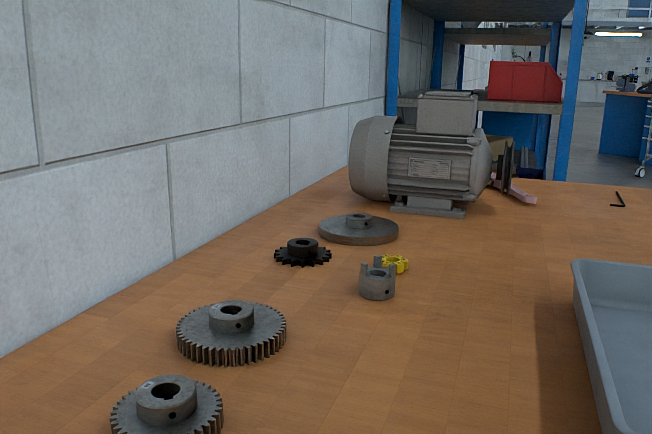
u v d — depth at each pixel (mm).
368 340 499
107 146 577
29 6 462
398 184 937
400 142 925
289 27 999
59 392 407
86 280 567
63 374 432
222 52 782
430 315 551
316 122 1190
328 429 374
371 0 1515
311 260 682
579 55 1553
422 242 782
